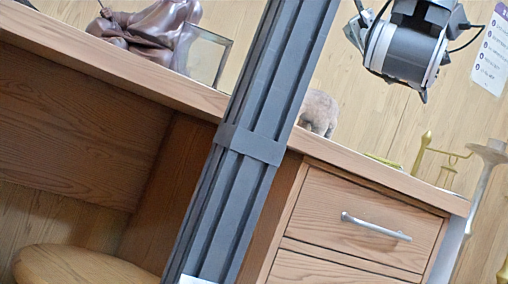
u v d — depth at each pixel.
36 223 1.269
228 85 1.473
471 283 2.265
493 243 2.296
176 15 1.017
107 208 1.355
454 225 1.214
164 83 0.748
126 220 1.388
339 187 1.009
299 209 0.967
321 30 0.621
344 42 1.660
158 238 1.235
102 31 1.025
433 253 1.195
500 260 2.349
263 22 0.648
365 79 1.734
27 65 1.161
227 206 0.607
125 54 0.711
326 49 1.628
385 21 0.655
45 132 1.207
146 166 1.350
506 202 2.290
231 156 0.601
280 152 0.619
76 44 0.676
